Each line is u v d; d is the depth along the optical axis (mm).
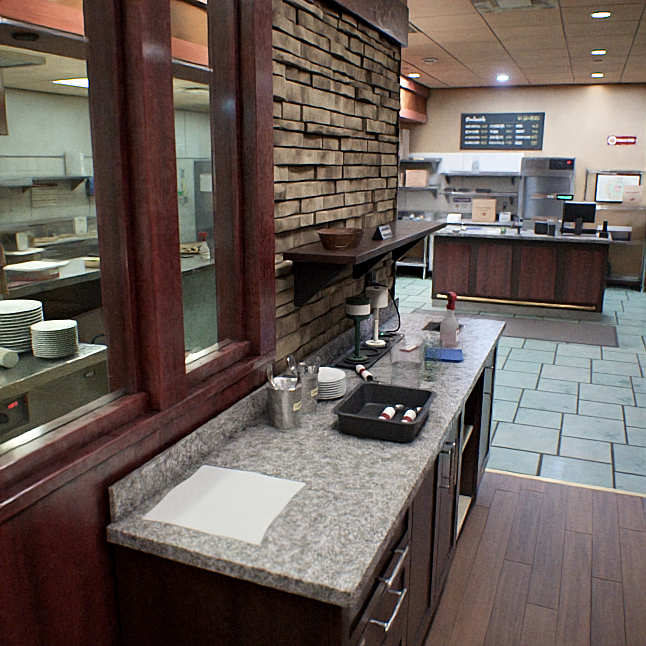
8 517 1209
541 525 3141
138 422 1586
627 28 5454
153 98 1501
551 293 7449
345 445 1910
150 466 1585
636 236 9354
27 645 1287
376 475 1724
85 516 1423
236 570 1345
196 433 1772
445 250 7815
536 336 6645
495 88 9654
